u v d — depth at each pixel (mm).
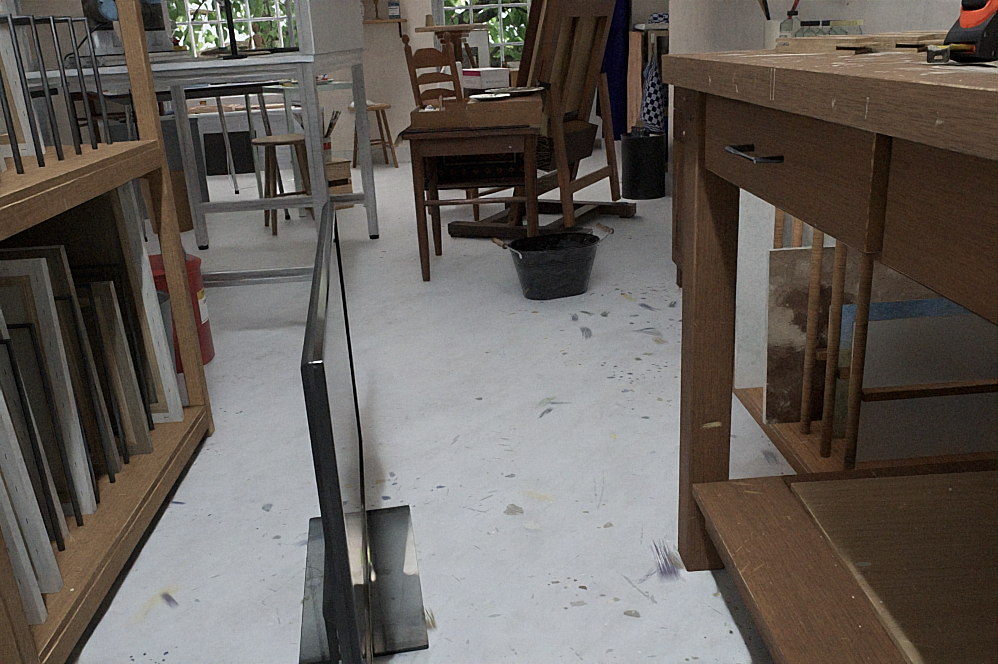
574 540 1643
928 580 1164
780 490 1431
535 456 1975
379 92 6534
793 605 1150
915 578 1170
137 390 1835
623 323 2819
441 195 5226
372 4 6328
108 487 1751
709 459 1455
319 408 930
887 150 759
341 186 4938
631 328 2768
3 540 1191
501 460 1965
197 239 4153
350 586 1006
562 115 4049
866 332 1587
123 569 1628
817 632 1096
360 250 3983
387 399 2330
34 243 1871
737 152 1030
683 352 1445
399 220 4584
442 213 4701
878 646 1066
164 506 1846
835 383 1740
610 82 5931
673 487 1811
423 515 1758
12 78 1681
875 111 663
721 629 1380
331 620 1088
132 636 1439
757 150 1054
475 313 3001
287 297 3313
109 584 1519
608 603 1458
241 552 1663
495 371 2481
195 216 4117
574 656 1339
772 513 1366
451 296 3210
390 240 4145
